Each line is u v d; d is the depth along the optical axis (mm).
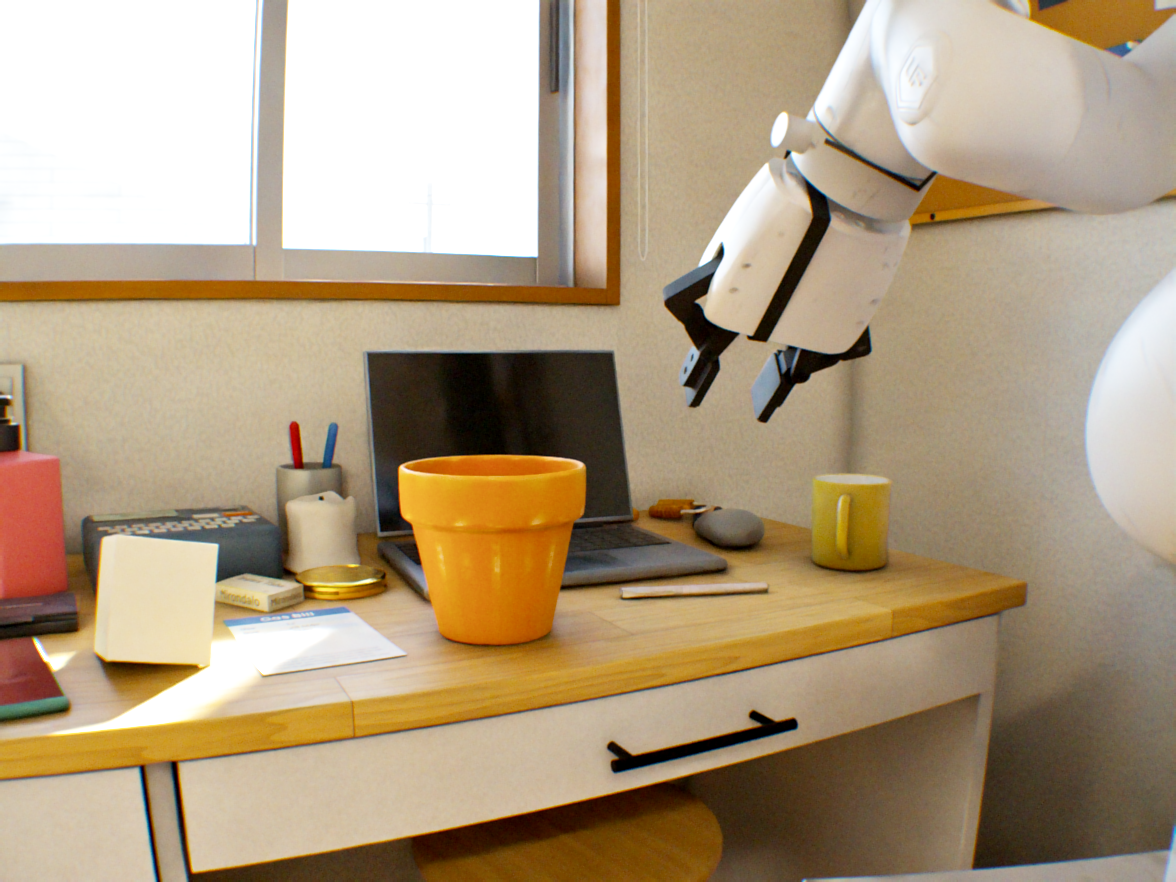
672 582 892
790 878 1160
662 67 1271
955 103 345
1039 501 1164
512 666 650
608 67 1223
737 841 1265
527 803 648
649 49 1259
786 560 983
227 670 625
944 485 1311
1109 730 1066
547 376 1114
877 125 439
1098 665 1083
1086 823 1090
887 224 494
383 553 974
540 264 1345
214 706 557
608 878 824
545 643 703
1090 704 1093
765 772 1206
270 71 1119
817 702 764
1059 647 1137
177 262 1095
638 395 1300
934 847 939
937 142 359
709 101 1310
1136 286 1019
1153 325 263
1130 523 275
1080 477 1105
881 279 524
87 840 513
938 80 349
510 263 1325
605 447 1125
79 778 510
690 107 1297
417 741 607
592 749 668
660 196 1288
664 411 1321
